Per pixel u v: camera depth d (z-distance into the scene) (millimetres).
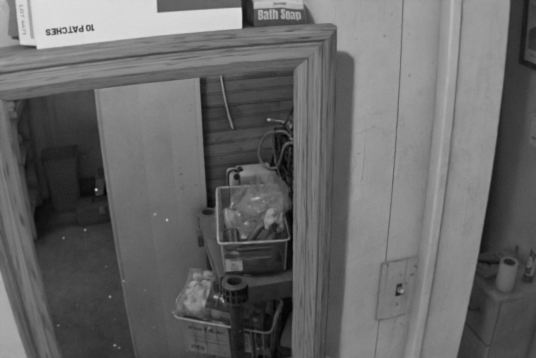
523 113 1915
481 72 807
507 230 2088
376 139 828
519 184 1987
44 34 612
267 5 637
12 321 791
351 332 965
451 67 778
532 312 1900
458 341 1024
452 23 752
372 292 940
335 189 843
